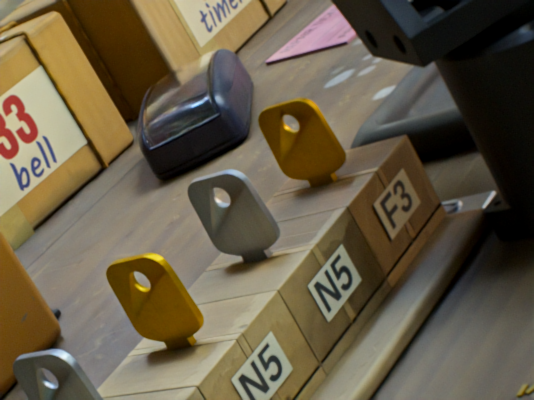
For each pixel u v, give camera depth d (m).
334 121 0.576
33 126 0.683
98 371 0.475
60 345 0.518
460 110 0.379
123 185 0.665
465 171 0.453
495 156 0.374
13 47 0.682
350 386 0.354
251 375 0.346
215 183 0.377
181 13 0.749
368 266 0.385
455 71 0.365
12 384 0.502
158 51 0.734
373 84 0.592
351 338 0.376
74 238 0.631
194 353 0.351
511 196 0.380
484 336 0.351
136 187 0.650
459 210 0.419
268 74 0.702
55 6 0.752
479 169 0.448
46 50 0.693
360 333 0.378
